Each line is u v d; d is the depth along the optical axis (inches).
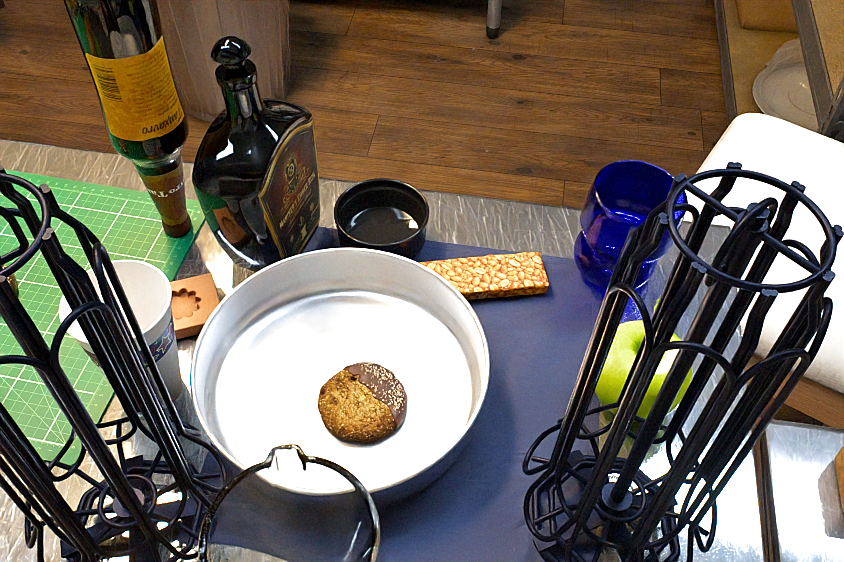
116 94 26.58
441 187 87.22
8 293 14.70
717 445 21.42
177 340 29.66
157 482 26.19
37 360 15.54
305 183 30.52
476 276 30.86
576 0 109.87
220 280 31.43
